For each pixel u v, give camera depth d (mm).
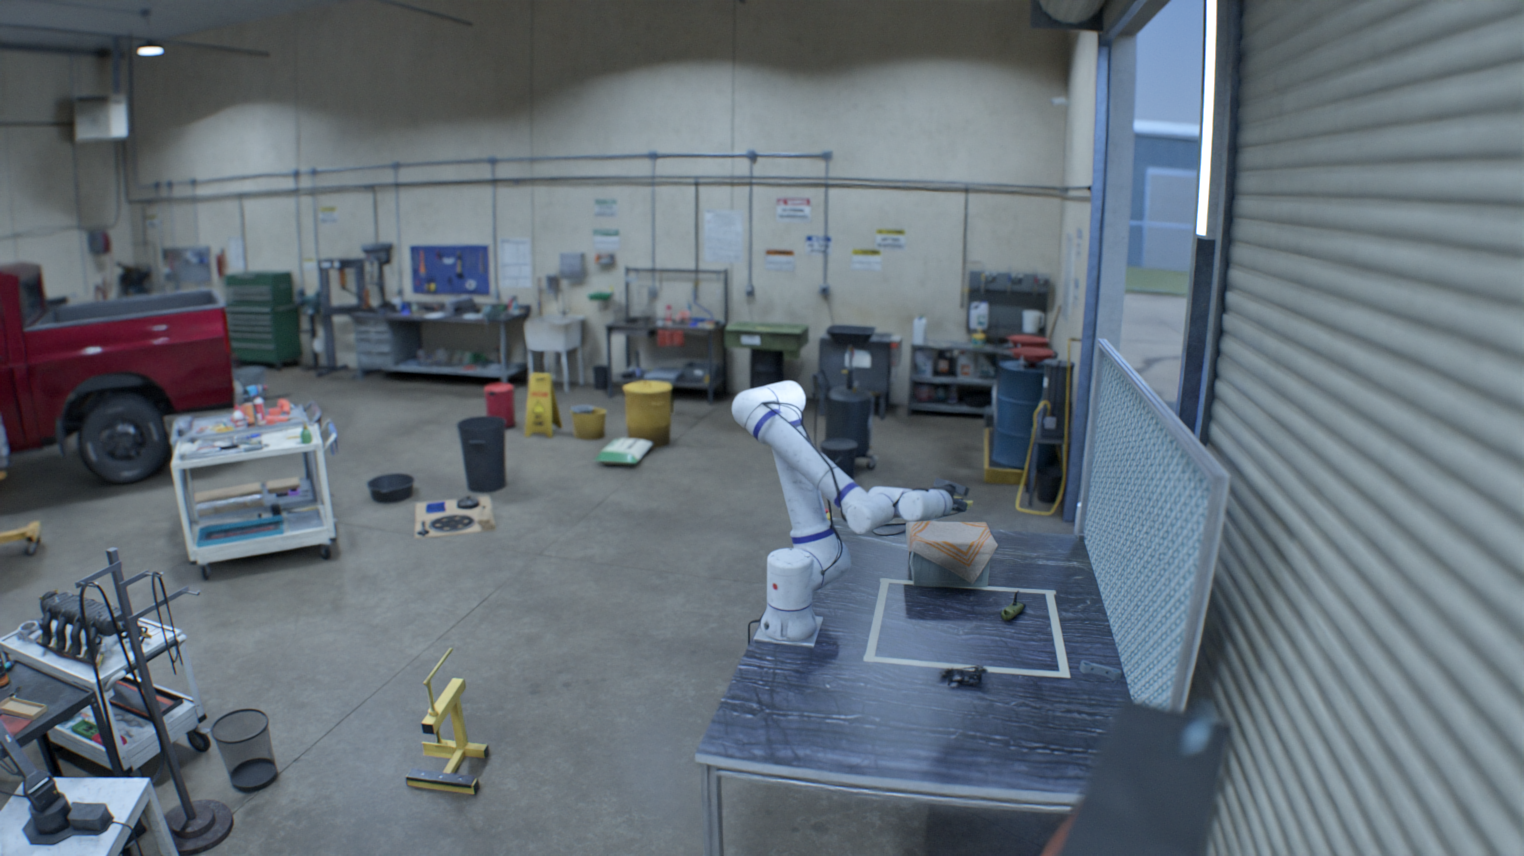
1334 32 1723
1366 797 1356
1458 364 1220
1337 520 1692
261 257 11457
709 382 9722
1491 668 1042
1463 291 1213
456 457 7725
